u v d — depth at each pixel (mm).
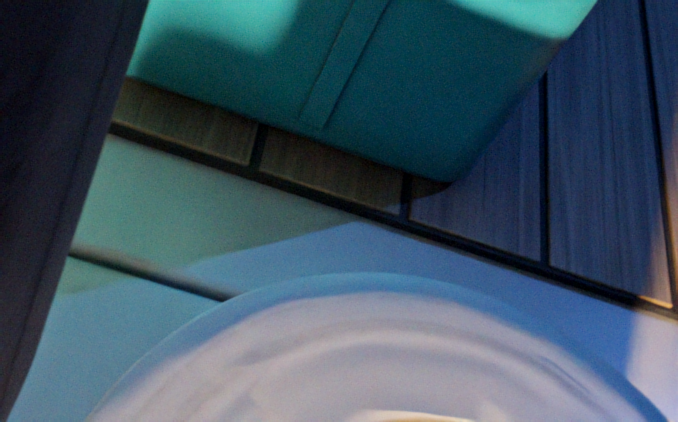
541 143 415
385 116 346
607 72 460
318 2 310
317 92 339
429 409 190
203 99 351
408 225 361
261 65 334
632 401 212
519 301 364
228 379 178
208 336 183
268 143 358
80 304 299
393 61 325
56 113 53
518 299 365
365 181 364
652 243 401
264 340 186
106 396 169
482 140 352
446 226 365
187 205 335
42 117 51
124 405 169
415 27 313
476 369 201
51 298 91
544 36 310
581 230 390
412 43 318
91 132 71
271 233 341
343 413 183
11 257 58
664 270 394
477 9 304
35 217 61
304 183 353
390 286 206
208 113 355
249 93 345
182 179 341
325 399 183
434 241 366
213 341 182
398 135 353
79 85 57
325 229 351
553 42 313
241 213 342
